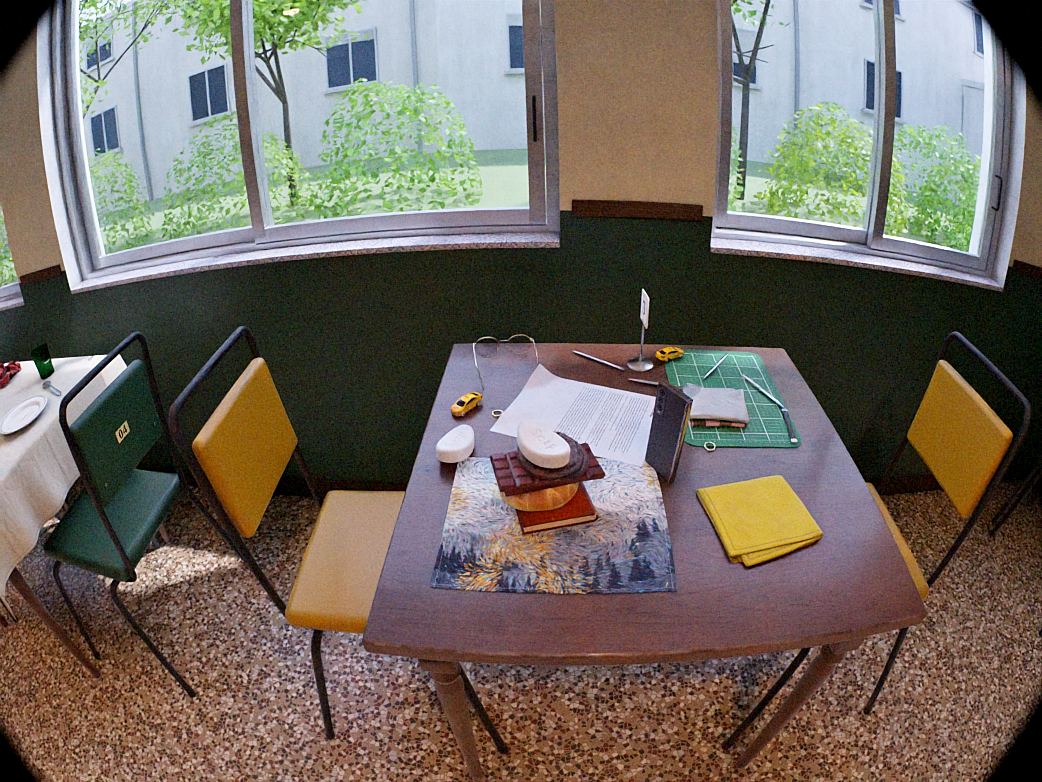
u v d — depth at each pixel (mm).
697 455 927
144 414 1132
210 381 1724
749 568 710
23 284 1523
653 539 772
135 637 1363
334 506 1260
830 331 1468
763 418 1003
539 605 688
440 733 1207
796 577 684
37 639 1250
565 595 700
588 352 1244
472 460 941
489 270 1463
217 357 918
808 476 858
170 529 1799
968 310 1355
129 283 1527
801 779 975
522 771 1112
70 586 1492
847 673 1213
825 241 1418
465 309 1530
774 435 957
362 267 1477
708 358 1203
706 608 662
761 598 663
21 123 1152
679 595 685
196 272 1501
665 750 1128
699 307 1473
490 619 672
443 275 1479
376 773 1098
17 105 1106
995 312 1337
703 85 1139
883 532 727
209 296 1546
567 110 1214
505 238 1434
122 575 1053
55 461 1098
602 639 637
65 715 1037
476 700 1046
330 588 1052
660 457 878
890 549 695
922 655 1186
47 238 1424
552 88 1257
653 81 1151
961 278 1298
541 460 773
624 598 689
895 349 1472
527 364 1208
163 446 1918
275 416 1083
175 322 1603
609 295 1478
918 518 1667
